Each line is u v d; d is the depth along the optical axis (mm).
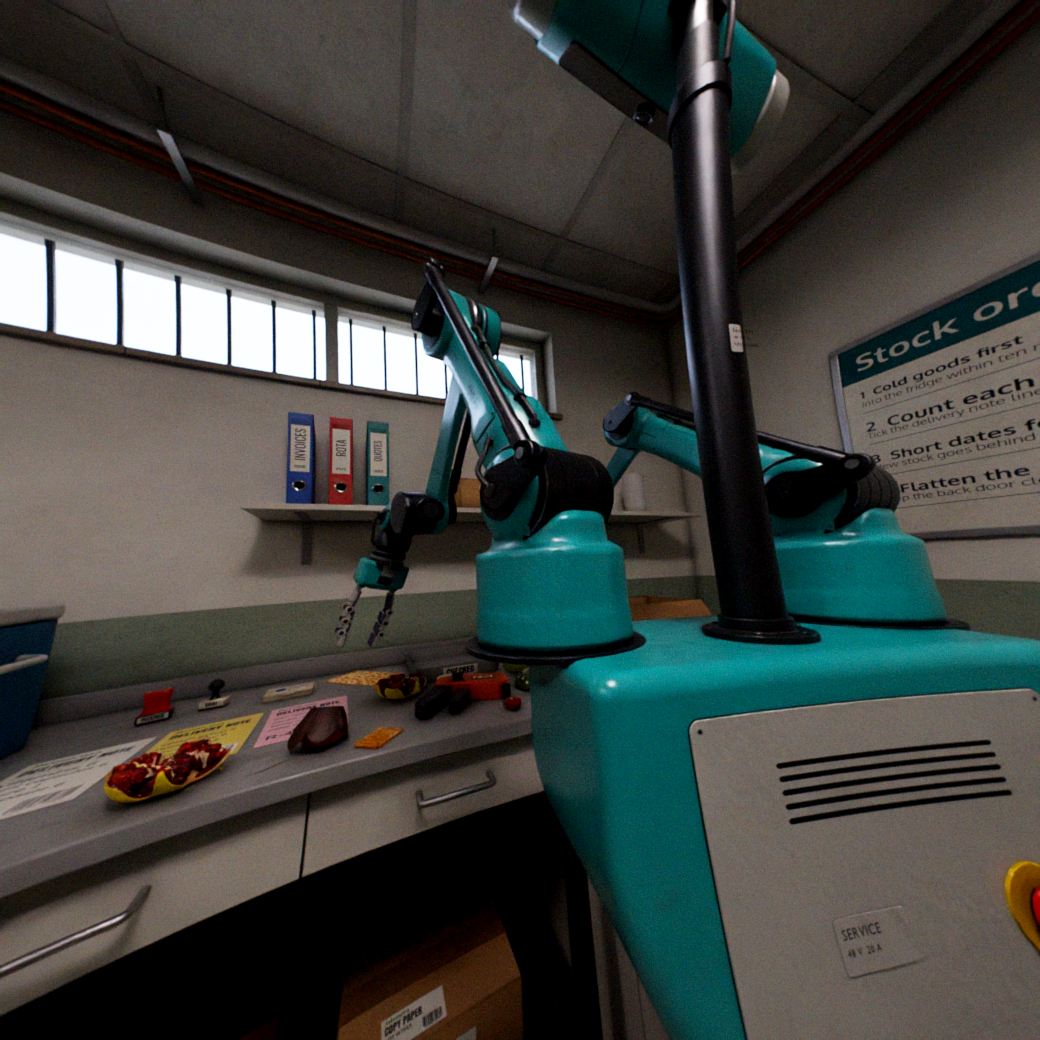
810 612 429
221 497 1184
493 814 1272
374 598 1297
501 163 1298
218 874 589
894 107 1183
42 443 1071
